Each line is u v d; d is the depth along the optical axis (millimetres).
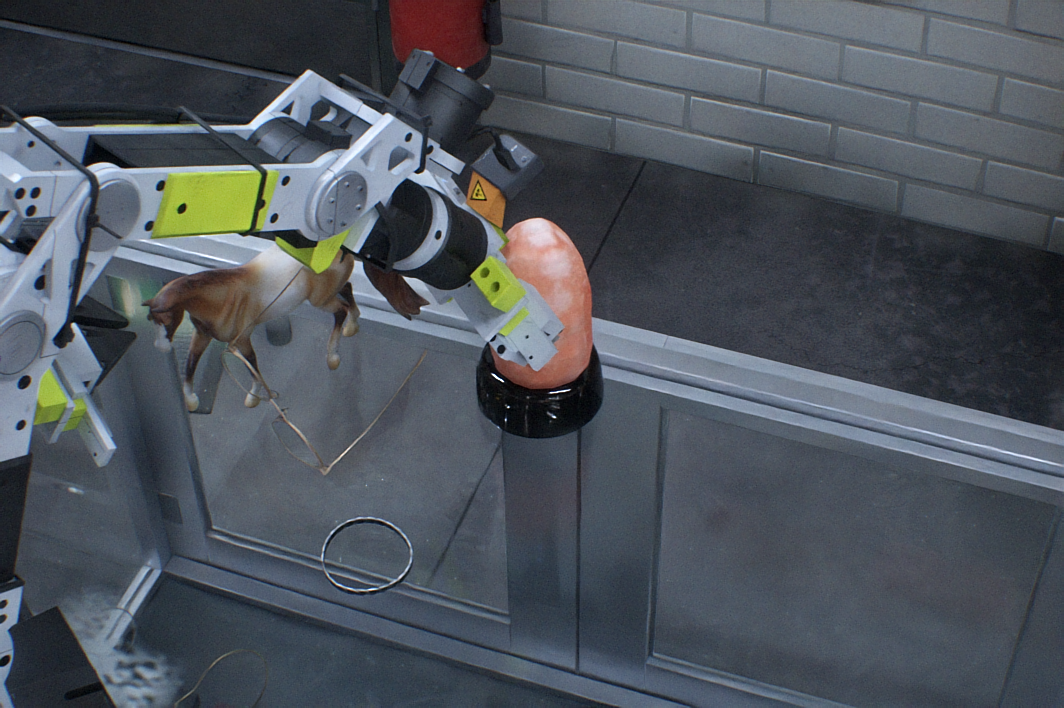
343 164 1071
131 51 3370
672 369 1460
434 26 2835
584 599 1751
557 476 1639
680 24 2891
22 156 957
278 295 1333
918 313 2831
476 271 1218
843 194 3006
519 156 1239
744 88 2929
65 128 978
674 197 3038
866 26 2768
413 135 1109
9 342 922
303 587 1910
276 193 1047
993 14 2672
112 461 2626
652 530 1644
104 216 932
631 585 1710
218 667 1861
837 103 2885
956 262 2916
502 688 1841
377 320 1519
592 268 2913
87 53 3370
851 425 1429
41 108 974
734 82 2929
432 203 1197
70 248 928
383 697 1834
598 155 3121
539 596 1773
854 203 3013
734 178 3065
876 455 1479
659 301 2856
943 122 2836
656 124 3048
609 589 1726
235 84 3286
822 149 2958
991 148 2836
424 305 1447
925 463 1406
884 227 2979
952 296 2858
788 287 2877
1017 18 2659
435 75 1145
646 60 2961
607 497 1635
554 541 1705
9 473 976
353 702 1830
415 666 1862
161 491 1884
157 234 979
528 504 1681
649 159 3105
